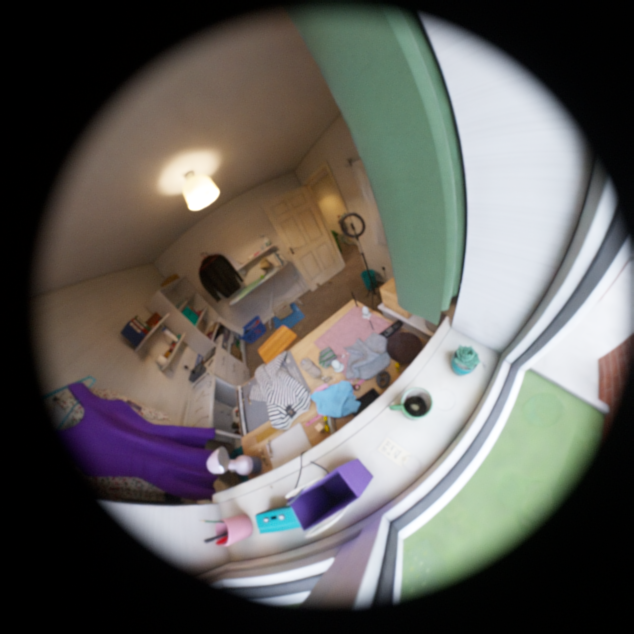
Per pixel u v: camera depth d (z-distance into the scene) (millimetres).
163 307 1155
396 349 683
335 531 124
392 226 276
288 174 2042
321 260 2954
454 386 309
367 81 77
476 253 240
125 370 497
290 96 424
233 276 2069
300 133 949
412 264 301
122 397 264
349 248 4258
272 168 1541
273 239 2445
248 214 2030
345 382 658
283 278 2843
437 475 147
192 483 238
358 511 158
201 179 673
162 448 245
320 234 2718
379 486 198
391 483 194
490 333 297
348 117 145
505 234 159
